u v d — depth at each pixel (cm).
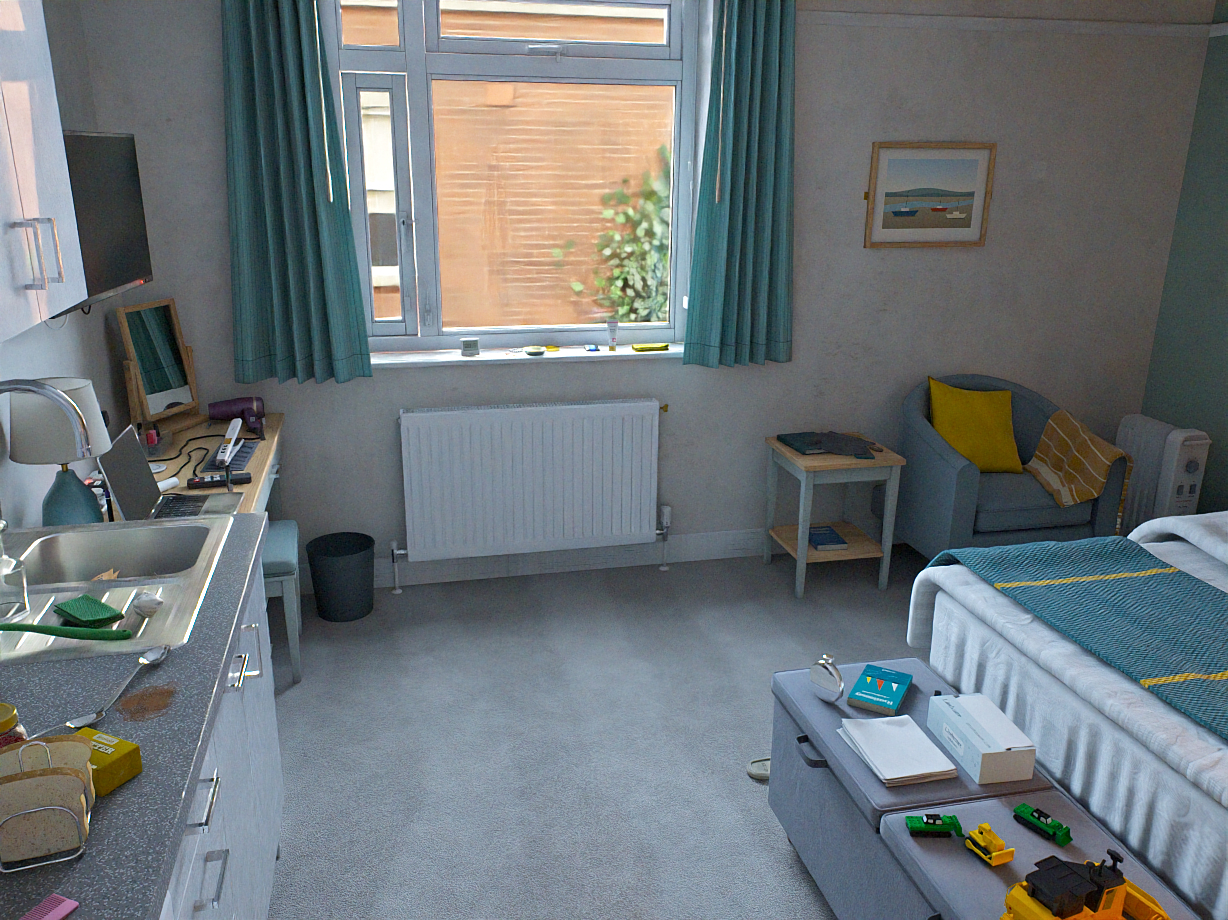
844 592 393.9
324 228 336.8
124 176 279.0
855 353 413.3
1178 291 429.6
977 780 200.0
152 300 345.8
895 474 380.5
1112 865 162.0
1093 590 239.2
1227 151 401.7
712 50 364.1
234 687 166.3
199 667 154.4
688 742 292.7
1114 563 255.3
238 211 331.3
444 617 369.5
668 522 405.9
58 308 181.0
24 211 166.9
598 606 379.6
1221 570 259.3
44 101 180.9
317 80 331.6
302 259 348.6
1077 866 157.7
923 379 424.2
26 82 172.1
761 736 296.1
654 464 395.2
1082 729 207.4
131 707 143.2
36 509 249.4
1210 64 407.6
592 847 248.4
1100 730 202.1
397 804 264.0
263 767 210.0
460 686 322.0
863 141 387.2
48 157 181.0
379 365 367.1
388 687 321.1
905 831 186.0
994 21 383.0
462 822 257.1
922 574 263.6
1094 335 437.0
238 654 186.5
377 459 380.4
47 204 178.7
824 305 403.8
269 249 335.4
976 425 398.0
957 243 406.7
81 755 117.2
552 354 384.8
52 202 181.5
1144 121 412.1
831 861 217.0
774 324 391.1
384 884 235.4
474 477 379.9
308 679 325.6
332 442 374.5
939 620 259.5
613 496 396.1
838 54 375.0
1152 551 267.1
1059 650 216.2
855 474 377.5
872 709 225.4
